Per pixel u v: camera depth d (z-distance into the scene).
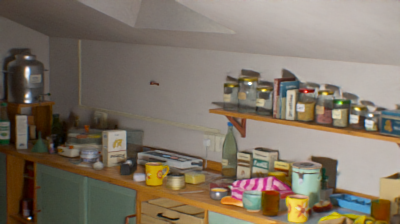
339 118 3.893
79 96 5.541
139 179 4.358
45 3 4.677
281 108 4.121
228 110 4.403
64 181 4.819
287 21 3.578
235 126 4.449
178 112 4.878
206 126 4.720
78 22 4.954
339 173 4.079
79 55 5.505
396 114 3.652
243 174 4.423
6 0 4.917
